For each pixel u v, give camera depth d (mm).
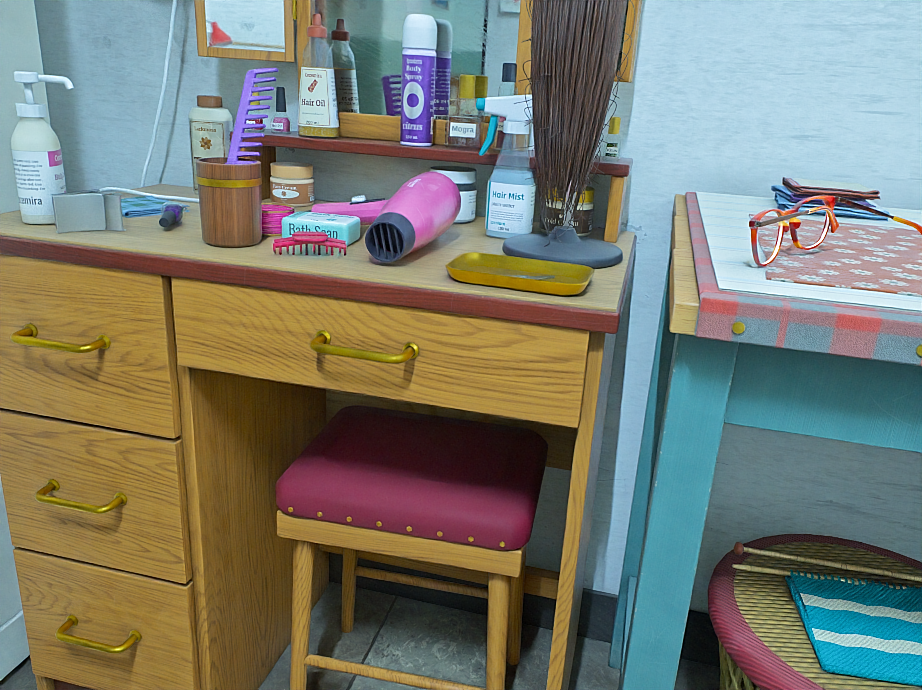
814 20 988
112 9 1224
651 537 631
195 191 1200
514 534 937
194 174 1191
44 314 905
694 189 1090
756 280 571
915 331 499
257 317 833
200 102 1151
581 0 781
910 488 1148
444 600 1418
